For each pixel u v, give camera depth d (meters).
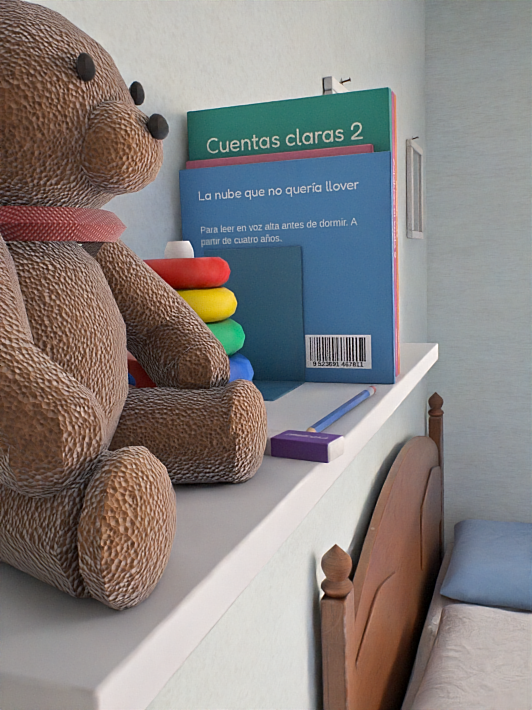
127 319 0.373
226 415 0.362
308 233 0.658
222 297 0.518
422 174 2.209
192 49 0.743
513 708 1.331
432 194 2.418
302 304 0.667
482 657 1.511
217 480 0.372
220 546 0.296
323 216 0.651
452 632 1.631
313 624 1.185
